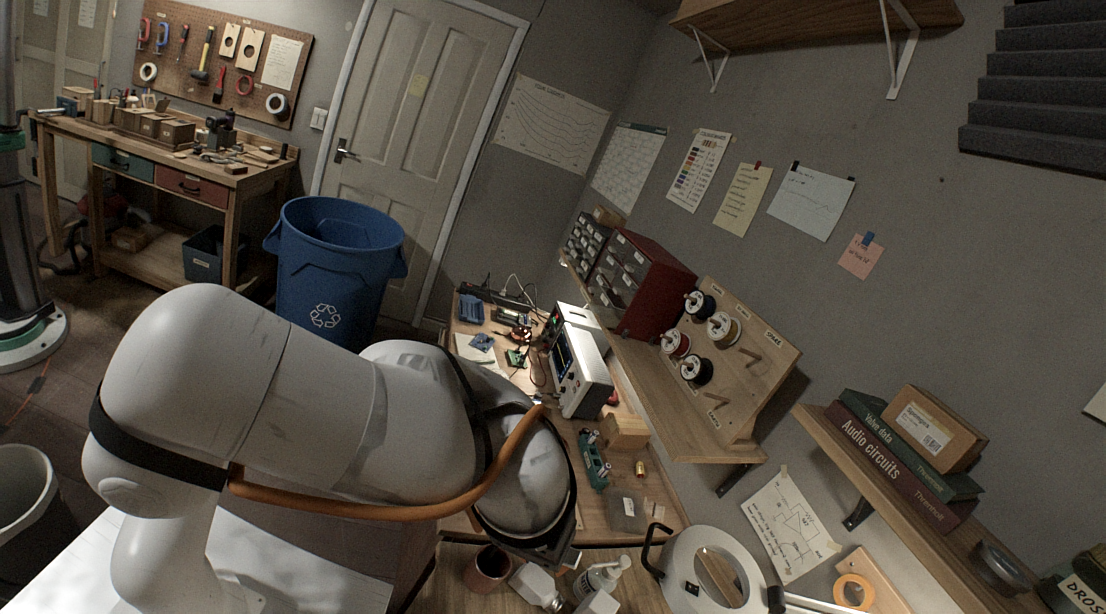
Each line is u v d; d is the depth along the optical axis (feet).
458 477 0.592
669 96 4.961
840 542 1.364
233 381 0.400
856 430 1.172
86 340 3.606
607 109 6.686
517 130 6.662
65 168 5.395
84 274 4.472
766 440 2.125
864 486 0.948
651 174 4.899
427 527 2.392
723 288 2.475
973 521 0.828
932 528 0.746
